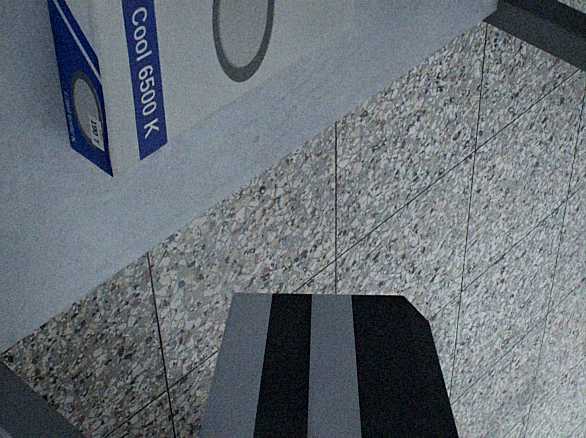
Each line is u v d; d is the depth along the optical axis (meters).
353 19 0.912
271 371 0.079
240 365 0.080
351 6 0.902
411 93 1.598
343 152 1.544
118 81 0.759
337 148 1.529
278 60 0.868
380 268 1.764
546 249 2.204
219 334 1.532
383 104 1.560
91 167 0.847
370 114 1.548
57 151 0.815
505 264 2.096
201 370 1.541
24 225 0.825
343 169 1.563
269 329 0.087
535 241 2.148
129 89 0.770
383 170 1.638
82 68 0.756
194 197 0.950
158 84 0.788
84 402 1.391
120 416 1.457
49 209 0.836
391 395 0.075
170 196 0.927
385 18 1.026
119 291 1.342
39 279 0.862
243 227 1.460
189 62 0.800
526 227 2.088
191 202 0.950
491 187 1.910
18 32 0.741
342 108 1.043
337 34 0.906
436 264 1.895
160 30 0.765
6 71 0.749
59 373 1.332
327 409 0.073
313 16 0.874
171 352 1.473
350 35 1.001
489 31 1.673
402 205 1.723
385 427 0.070
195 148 0.922
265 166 1.000
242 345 0.084
